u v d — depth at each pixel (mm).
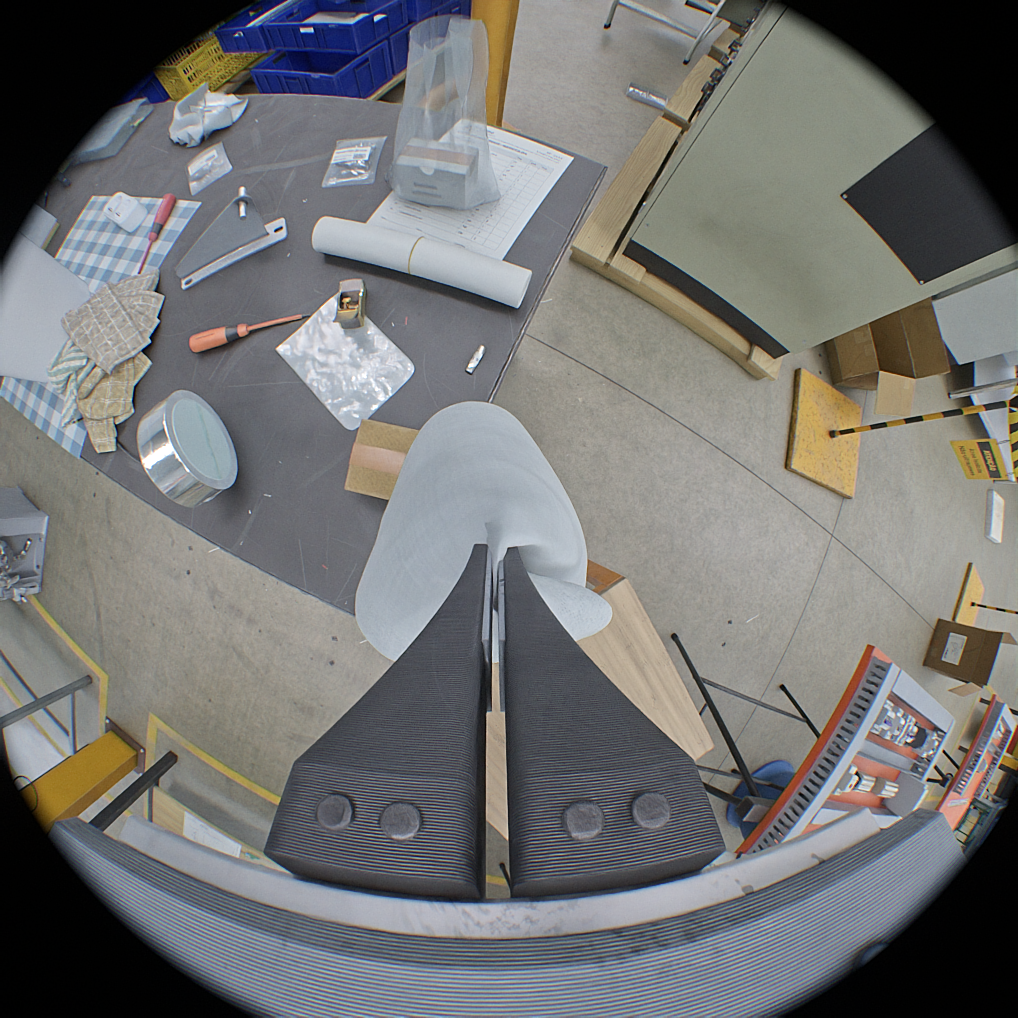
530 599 73
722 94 491
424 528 131
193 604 1190
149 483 413
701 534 1414
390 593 143
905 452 1589
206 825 1000
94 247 369
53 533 1068
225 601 1209
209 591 1200
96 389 354
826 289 856
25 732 978
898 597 1600
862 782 589
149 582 1160
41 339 294
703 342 1407
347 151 410
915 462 1606
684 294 1301
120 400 381
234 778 1205
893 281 657
